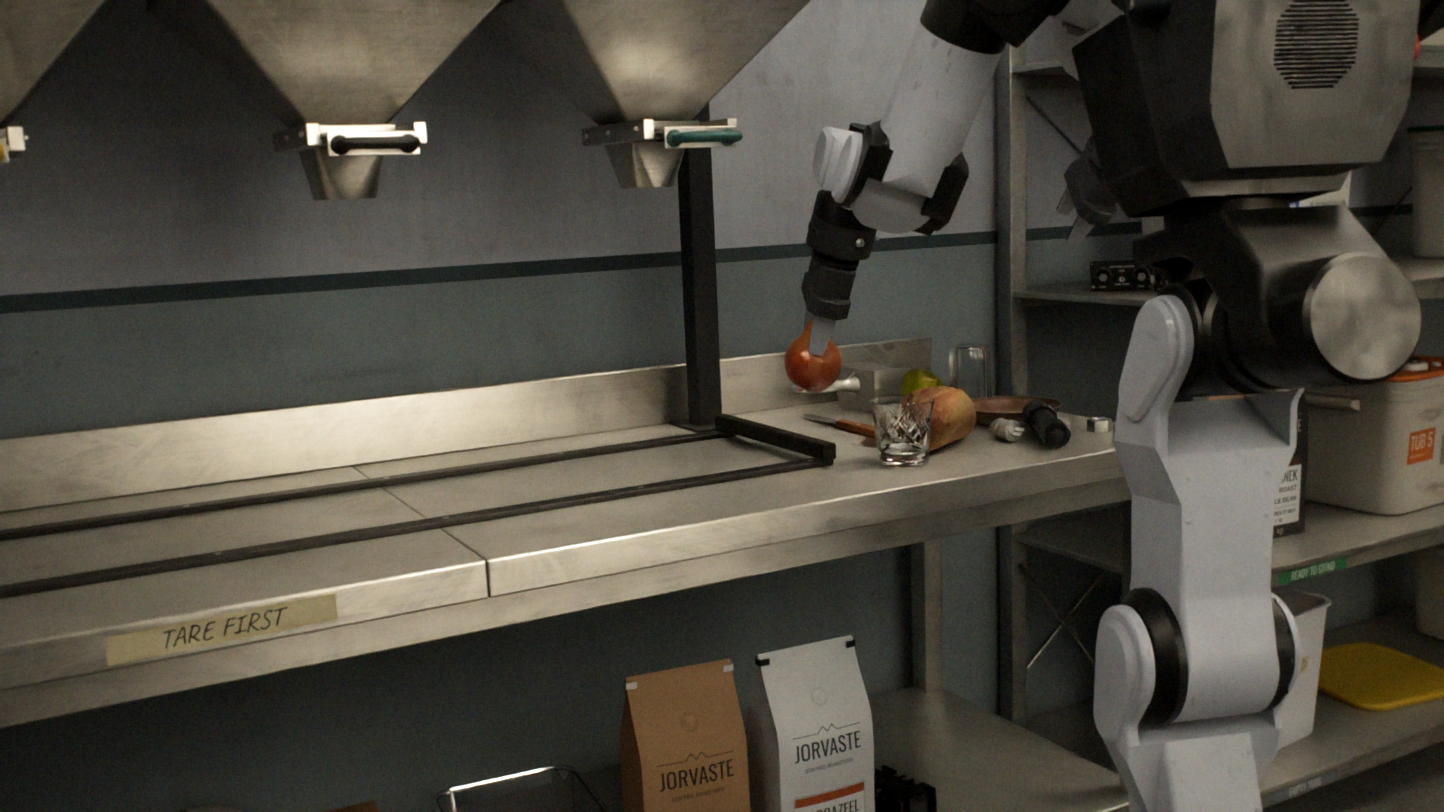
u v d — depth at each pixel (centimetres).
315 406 178.8
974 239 232.7
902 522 162.3
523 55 166.4
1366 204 283.4
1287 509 230.0
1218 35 113.6
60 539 147.8
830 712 164.7
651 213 201.7
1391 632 290.9
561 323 196.8
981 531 242.4
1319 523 238.7
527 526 145.3
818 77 213.0
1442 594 282.1
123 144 165.2
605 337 200.6
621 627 208.5
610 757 210.6
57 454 164.2
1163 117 122.7
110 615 119.2
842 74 215.1
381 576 128.2
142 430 168.6
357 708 189.3
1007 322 234.0
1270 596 137.3
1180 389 129.6
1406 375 235.4
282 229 175.8
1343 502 248.0
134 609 120.7
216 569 133.0
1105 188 192.5
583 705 207.0
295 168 175.6
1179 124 120.3
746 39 159.8
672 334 206.1
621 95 157.8
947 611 240.9
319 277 178.9
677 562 147.5
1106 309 250.3
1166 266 137.0
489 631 197.7
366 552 137.2
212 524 151.9
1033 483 166.9
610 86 156.2
